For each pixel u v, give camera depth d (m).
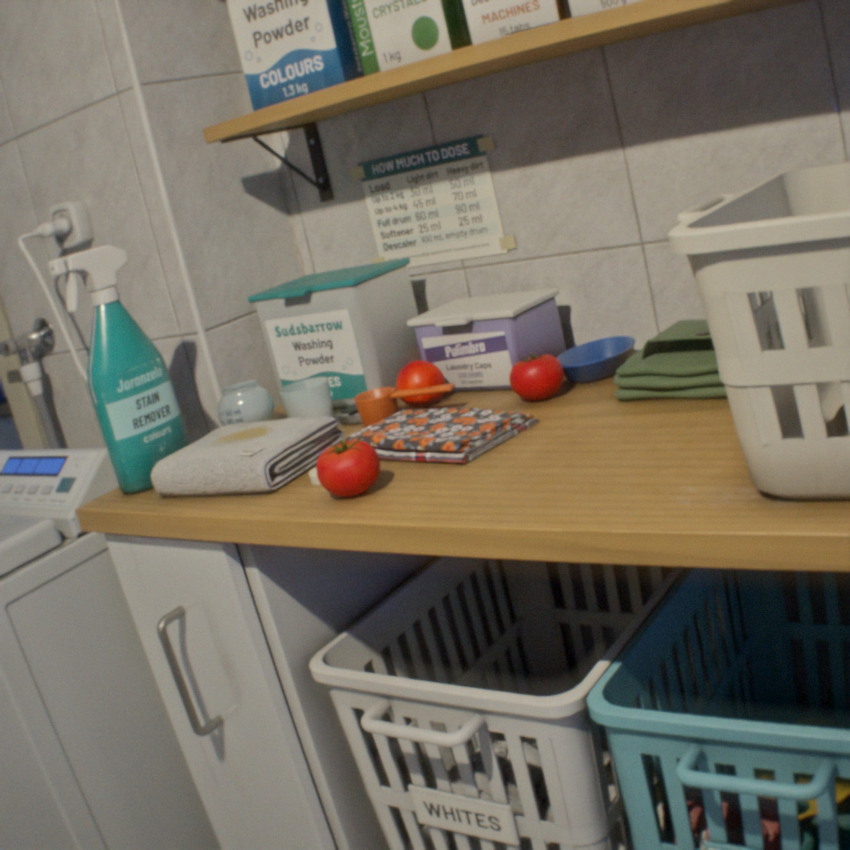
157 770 1.264
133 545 1.075
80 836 1.155
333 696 1.021
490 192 1.245
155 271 1.308
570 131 1.161
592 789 0.893
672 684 0.974
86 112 1.284
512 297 1.205
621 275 1.189
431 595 1.196
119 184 1.292
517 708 0.870
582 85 1.132
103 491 1.220
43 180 1.381
